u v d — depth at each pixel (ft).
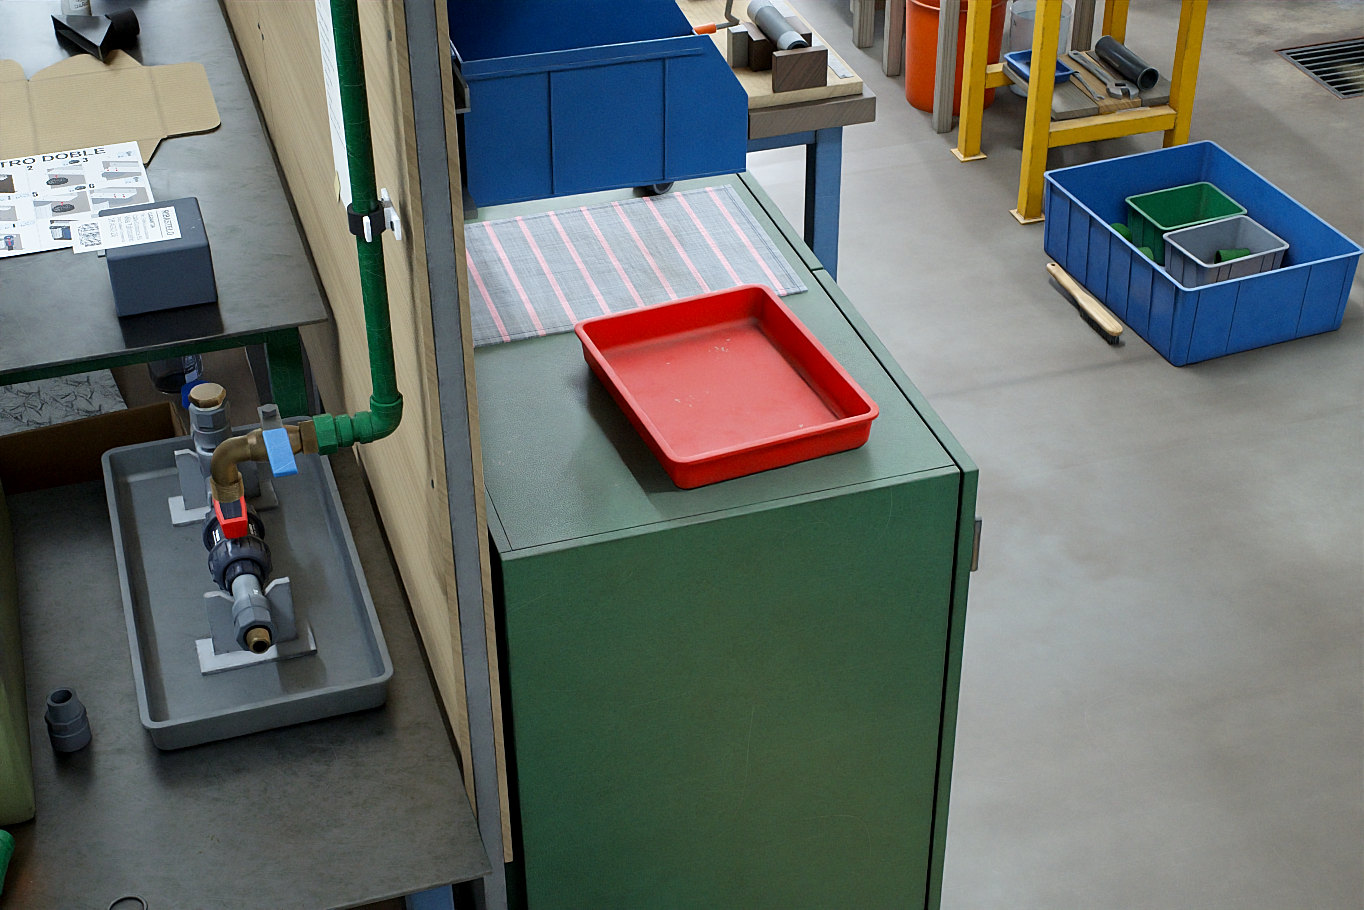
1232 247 13.330
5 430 10.501
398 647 6.525
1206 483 11.325
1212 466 11.459
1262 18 16.708
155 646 6.519
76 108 8.845
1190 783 9.375
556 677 6.109
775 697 6.432
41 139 8.596
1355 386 12.128
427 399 5.468
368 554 6.930
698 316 6.790
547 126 5.332
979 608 10.436
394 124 5.135
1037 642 10.210
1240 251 13.143
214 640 6.422
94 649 6.529
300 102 7.290
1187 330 12.156
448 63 4.947
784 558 6.130
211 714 6.072
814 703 6.499
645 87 5.357
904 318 12.819
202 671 6.391
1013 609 10.427
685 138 5.476
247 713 6.123
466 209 5.255
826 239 9.139
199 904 5.627
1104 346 12.524
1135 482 11.338
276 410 5.441
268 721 6.169
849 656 6.433
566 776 6.341
